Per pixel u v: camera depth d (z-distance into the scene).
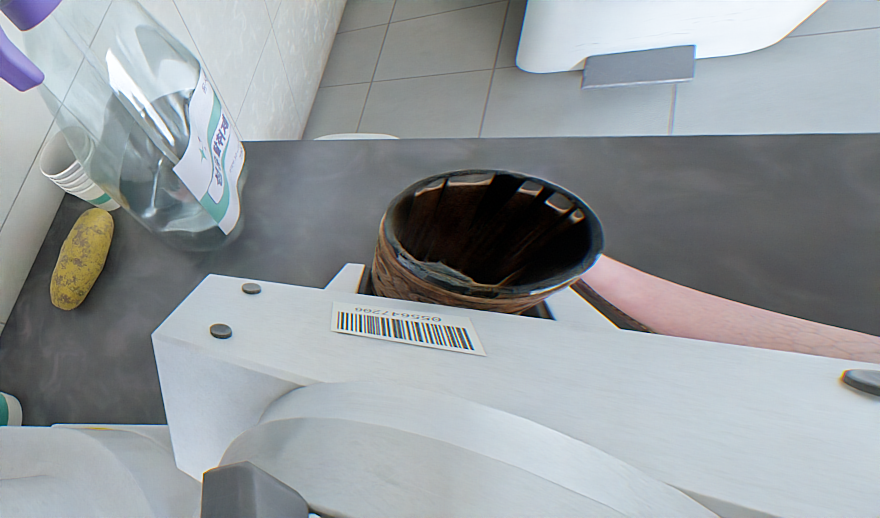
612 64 0.614
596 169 0.157
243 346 0.095
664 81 0.569
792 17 0.501
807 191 0.124
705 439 0.053
